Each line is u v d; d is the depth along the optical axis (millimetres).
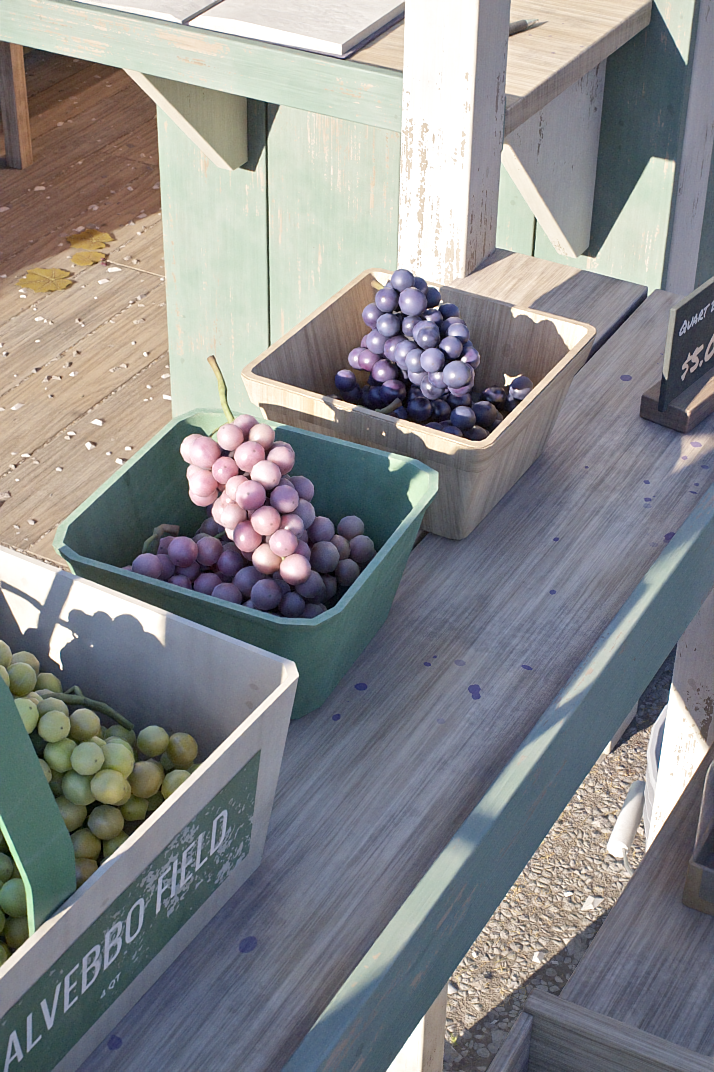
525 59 1513
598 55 1565
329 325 1000
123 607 739
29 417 2778
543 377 1004
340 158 1907
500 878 793
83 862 677
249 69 1510
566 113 1647
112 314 3050
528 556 937
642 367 1098
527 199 1673
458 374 903
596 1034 881
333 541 851
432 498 849
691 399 1037
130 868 632
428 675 858
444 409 966
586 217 1777
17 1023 601
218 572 848
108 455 2696
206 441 830
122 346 2961
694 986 1002
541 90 1475
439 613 897
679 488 991
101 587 744
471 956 1917
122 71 3945
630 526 961
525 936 1941
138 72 1739
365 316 957
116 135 3661
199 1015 691
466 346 937
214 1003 696
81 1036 656
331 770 803
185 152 2005
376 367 975
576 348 963
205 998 698
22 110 3464
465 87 1114
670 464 1010
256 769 701
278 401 933
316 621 769
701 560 952
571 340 988
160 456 885
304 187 1949
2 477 2645
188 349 2153
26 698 685
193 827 668
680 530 934
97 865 690
